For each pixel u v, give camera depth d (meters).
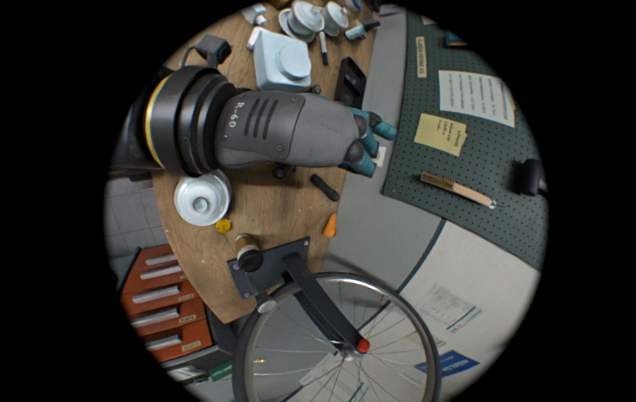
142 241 0.314
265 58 0.095
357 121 0.052
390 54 0.234
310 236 0.529
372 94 0.369
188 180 0.117
